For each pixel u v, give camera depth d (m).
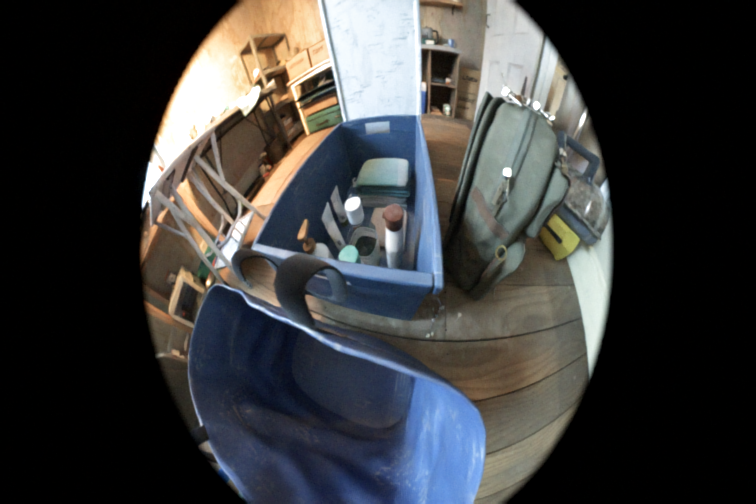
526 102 0.077
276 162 1.311
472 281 0.303
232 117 0.532
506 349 0.247
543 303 0.250
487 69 0.601
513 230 0.148
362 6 0.159
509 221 0.149
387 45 0.266
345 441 0.157
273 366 0.252
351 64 0.332
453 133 0.947
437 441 0.078
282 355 0.302
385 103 0.443
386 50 0.281
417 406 0.176
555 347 0.155
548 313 0.224
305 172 0.349
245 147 1.049
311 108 1.297
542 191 0.086
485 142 0.141
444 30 0.631
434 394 0.122
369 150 0.577
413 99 0.406
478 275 0.280
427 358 0.306
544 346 0.185
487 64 0.568
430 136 0.916
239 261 0.116
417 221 0.385
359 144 0.562
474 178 0.187
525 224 0.133
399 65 0.317
